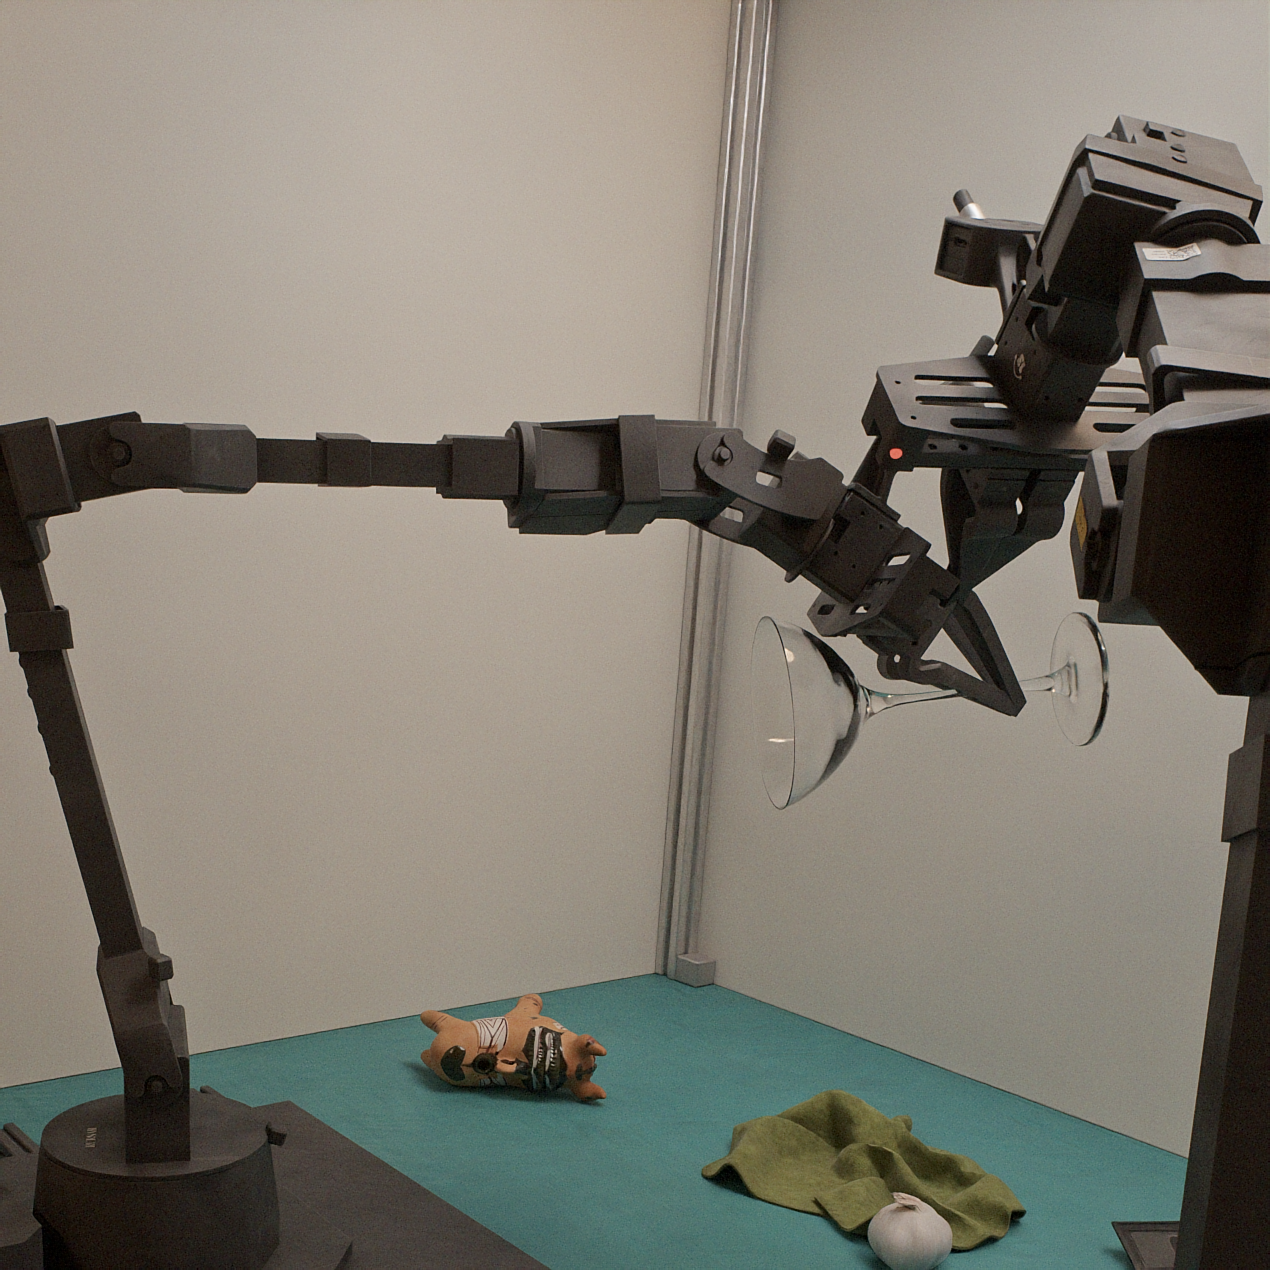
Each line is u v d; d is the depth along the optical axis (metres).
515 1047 1.217
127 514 1.133
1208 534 0.355
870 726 1.355
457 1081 1.226
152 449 0.699
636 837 1.522
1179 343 0.474
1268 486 0.344
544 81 1.245
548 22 1.234
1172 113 1.071
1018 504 1.208
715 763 1.516
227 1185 0.811
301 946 1.322
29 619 0.733
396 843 1.353
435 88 1.191
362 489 1.243
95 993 1.218
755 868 1.491
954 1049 1.330
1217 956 0.362
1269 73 1.016
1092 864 1.199
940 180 1.225
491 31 1.206
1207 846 1.122
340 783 1.302
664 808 1.535
